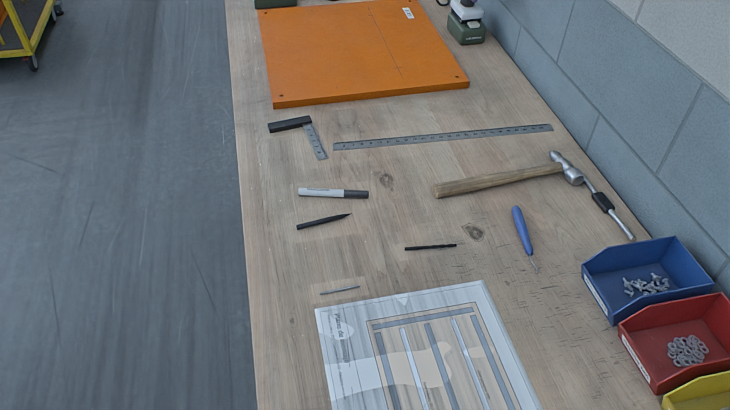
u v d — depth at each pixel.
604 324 0.895
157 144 2.632
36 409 1.699
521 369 0.836
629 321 0.851
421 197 1.101
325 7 1.653
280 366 0.833
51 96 2.904
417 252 0.998
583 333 0.882
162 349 1.853
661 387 0.790
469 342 0.867
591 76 1.154
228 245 2.186
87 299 1.992
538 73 1.369
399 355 0.849
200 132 2.703
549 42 1.298
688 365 0.830
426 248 1.001
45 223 2.255
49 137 2.657
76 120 2.758
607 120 1.122
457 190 1.092
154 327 1.913
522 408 0.792
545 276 0.964
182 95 2.929
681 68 0.907
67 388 1.749
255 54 1.489
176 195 2.384
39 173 2.472
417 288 0.941
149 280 2.057
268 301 0.917
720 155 0.854
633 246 0.928
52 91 2.937
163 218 2.285
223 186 2.429
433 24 1.628
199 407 1.711
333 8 1.649
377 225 1.045
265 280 0.948
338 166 1.165
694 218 0.926
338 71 1.397
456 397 0.802
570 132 1.264
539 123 1.285
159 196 2.378
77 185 2.420
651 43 0.967
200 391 1.749
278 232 1.028
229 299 2.001
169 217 2.290
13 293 2.006
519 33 1.437
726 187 0.851
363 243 1.012
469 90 1.380
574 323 0.896
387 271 0.966
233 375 1.790
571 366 0.841
